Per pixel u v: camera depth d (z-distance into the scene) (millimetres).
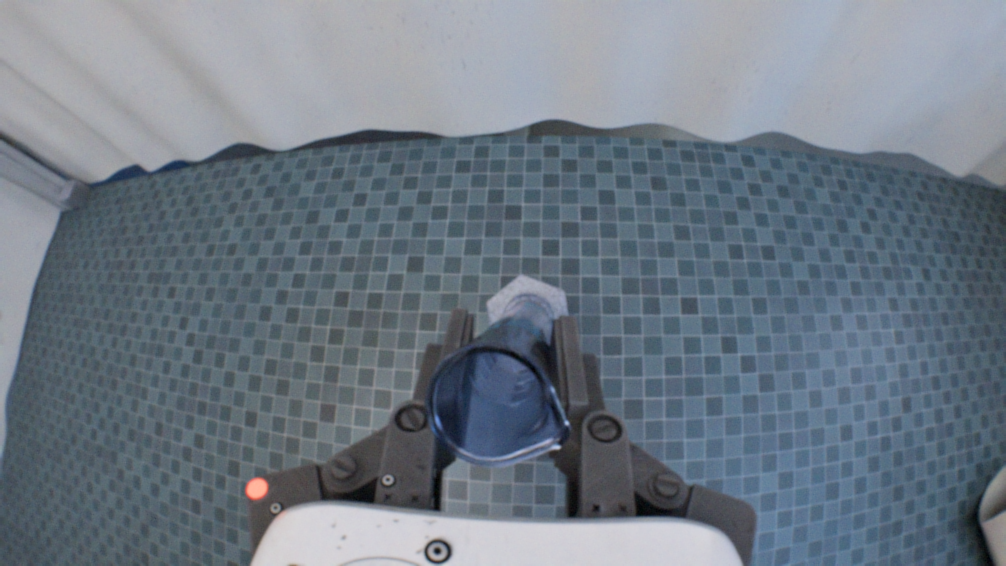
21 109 288
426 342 348
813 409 306
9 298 362
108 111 331
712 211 372
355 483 86
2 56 205
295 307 365
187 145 411
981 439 270
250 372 347
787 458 295
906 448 282
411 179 402
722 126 375
